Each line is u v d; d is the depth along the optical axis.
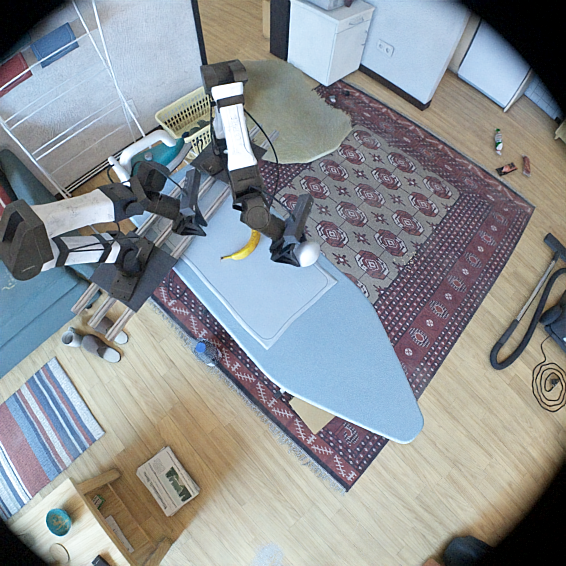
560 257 1.883
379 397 0.787
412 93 2.329
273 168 2.143
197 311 1.787
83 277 1.689
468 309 1.770
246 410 1.602
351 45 2.208
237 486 1.474
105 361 1.695
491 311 1.769
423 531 1.372
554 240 1.896
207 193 1.013
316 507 1.434
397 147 2.208
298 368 0.816
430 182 2.095
